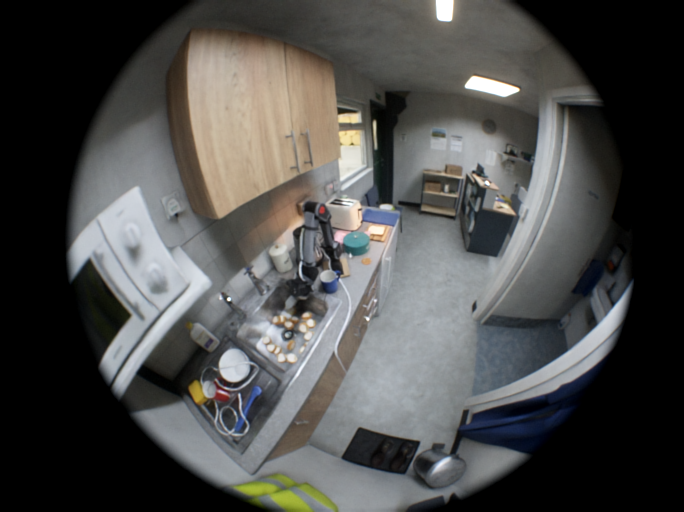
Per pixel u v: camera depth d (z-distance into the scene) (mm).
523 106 1246
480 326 1303
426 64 1071
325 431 720
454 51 668
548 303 811
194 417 215
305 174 1151
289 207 1074
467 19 243
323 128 762
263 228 903
